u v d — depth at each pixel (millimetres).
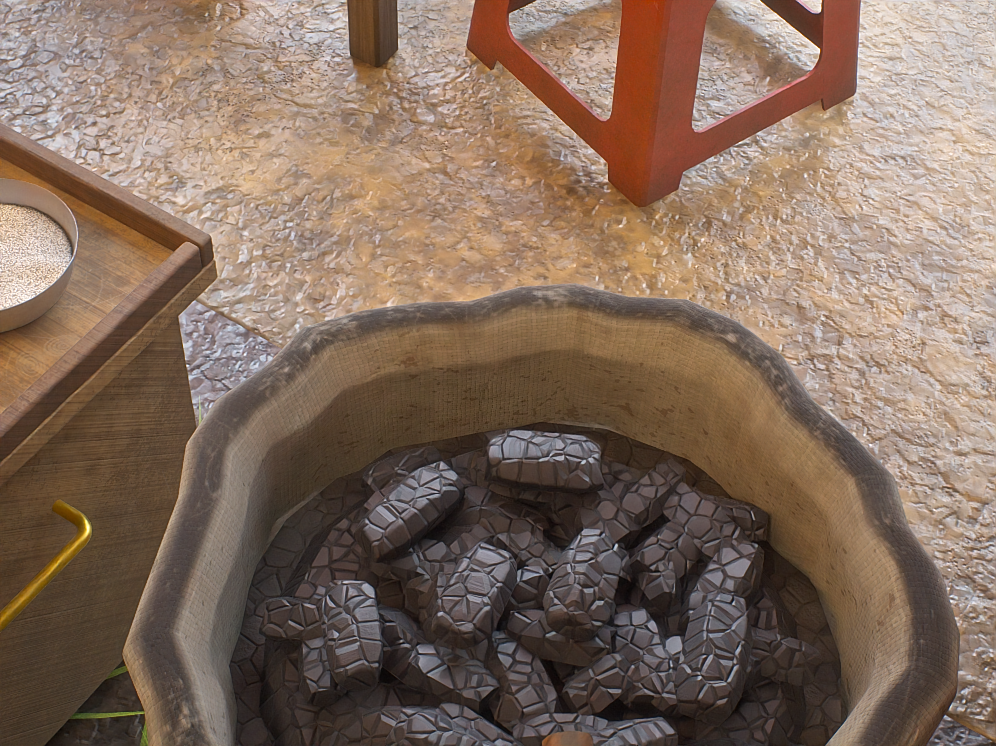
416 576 976
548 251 1691
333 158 1759
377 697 954
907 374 1611
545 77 1768
